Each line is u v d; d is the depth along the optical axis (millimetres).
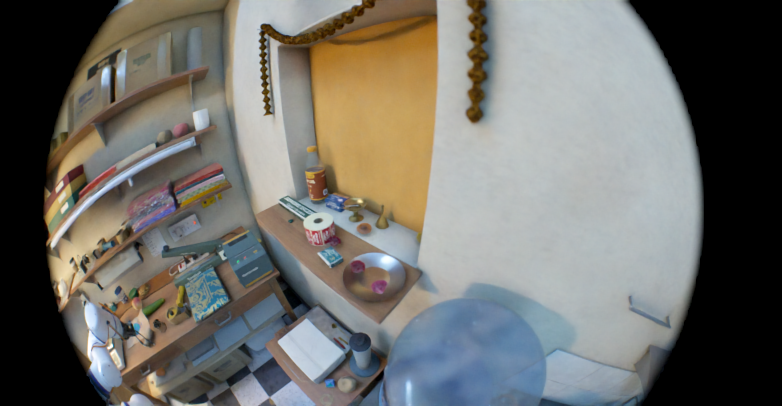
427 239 398
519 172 233
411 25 312
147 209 599
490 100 217
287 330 961
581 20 65
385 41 368
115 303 461
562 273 227
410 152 474
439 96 261
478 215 304
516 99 193
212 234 1157
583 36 79
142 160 499
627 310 123
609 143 122
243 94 714
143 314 500
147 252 744
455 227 343
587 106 128
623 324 126
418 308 522
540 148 199
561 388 249
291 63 499
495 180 262
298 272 1187
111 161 415
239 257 822
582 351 207
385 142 508
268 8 377
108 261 419
